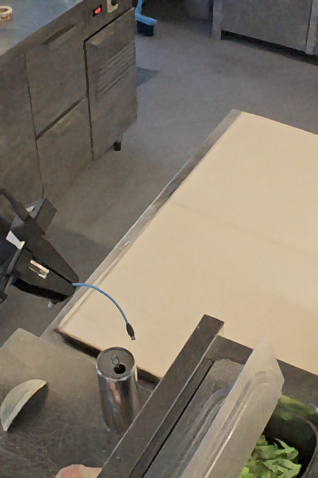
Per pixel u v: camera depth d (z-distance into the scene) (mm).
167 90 3423
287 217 1536
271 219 1530
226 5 3666
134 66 2761
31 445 1013
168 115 3256
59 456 1001
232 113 1872
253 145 1733
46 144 2351
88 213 2741
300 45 3603
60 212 2744
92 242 2621
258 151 1715
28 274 807
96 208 2763
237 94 3404
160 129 3170
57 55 2213
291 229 1507
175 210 1549
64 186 2570
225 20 3733
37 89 2181
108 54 2535
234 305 1346
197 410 780
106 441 1023
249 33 3713
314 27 3490
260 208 1557
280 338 1286
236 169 1660
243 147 1726
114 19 2657
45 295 835
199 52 3722
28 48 2055
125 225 2692
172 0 4236
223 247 1464
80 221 2706
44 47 2129
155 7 4154
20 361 1130
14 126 2136
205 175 1642
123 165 2969
